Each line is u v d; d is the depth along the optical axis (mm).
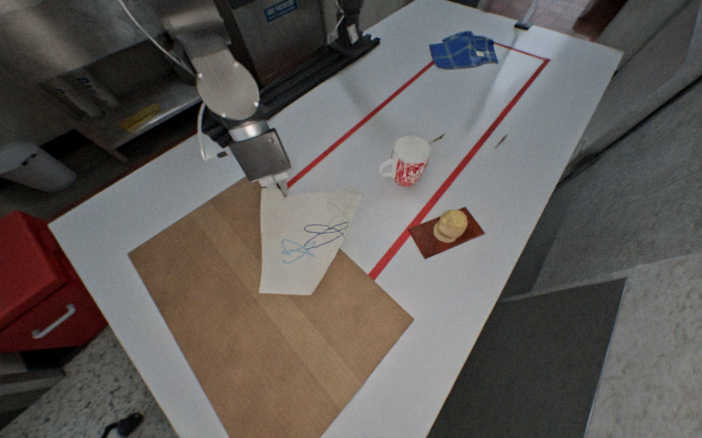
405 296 414
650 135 845
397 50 818
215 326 390
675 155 662
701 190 517
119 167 1592
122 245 468
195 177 551
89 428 927
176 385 355
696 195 520
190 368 365
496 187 527
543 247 1018
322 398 341
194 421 334
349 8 690
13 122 1401
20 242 886
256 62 1627
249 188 528
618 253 613
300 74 741
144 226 489
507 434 461
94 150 1673
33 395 947
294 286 414
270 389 347
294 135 616
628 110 979
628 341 373
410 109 663
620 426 311
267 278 420
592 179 1029
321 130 625
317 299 409
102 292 423
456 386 757
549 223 1128
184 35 225
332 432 326
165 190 534
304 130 625
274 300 409
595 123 1267
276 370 359
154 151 1662
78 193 1489
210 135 591
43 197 1477
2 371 864
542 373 482
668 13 1547
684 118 735
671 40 1065
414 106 669
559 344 492
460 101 677
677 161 640
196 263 443
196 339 381
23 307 795
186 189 534
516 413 474
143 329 393
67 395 980
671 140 721
